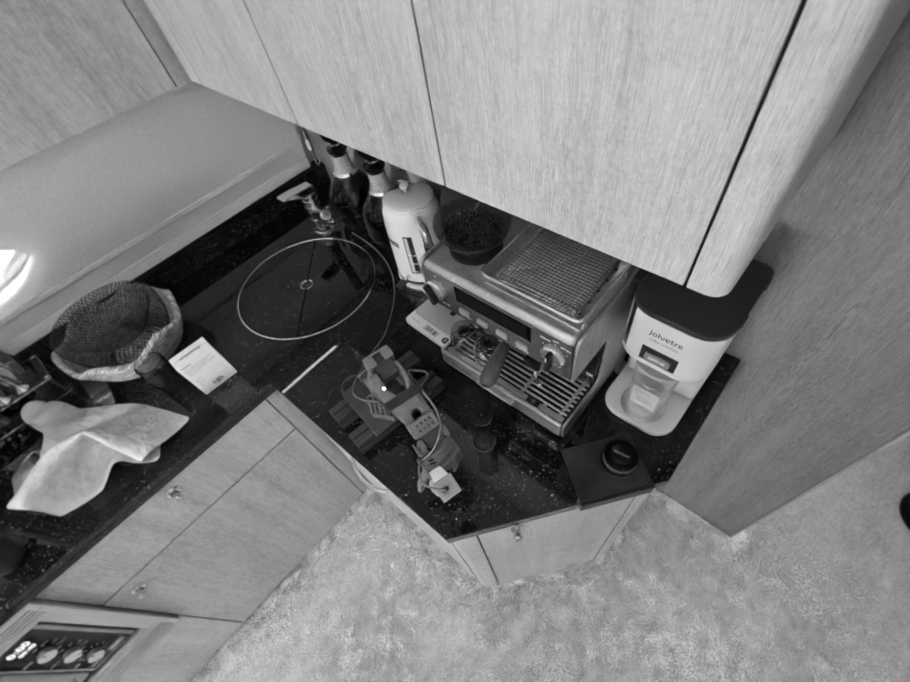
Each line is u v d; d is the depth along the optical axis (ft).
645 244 1.552
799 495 3.838
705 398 3.066
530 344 2.392
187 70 3.080
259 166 4.462
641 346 2.342
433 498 2.862
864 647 4.484
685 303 2.126
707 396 3.073
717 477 4.498
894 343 2.427
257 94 2.653
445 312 3.692
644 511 5.465
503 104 1.533
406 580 5.292
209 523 3.863
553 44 1.273
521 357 3.186
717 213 1.305
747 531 5.213
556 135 1.480
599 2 1.121
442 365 3.466
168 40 2.943
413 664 4.805
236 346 3.813
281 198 4.098
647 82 1.179
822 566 4.929
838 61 0.919
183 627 4.284
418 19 1.518
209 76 2.914
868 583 4.792
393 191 3.473
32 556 2.922
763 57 0.985
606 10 1.123
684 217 1.382
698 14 1.007
